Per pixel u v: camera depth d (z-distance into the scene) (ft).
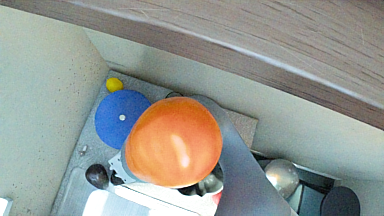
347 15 0.294
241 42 0.271
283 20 0.284
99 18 0.300
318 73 0.265
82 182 2.362
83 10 0.290
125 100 2.342
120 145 2.220
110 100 2.337
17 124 1.481
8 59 1.226
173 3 0.283
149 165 0.870
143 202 2.342
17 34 1.230
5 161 1.440
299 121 2.312
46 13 0.333
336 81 0.264
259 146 4.462
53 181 2.224
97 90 2.663
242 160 1.096
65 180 2.363
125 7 0.279
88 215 2.419
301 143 3.139
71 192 2.325
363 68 0.271
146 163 0.878
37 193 1.964
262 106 2.283
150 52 1.959
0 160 1.387
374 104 0.261
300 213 5.097
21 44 1.292
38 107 1.676
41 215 2.121
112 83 2.505
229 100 2.461
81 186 2.350
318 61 0.270
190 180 0.836
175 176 0.826
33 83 1.533
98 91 2.698
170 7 0.281
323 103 0.313
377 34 0.289
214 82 2.124
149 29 0.288
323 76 0.264
